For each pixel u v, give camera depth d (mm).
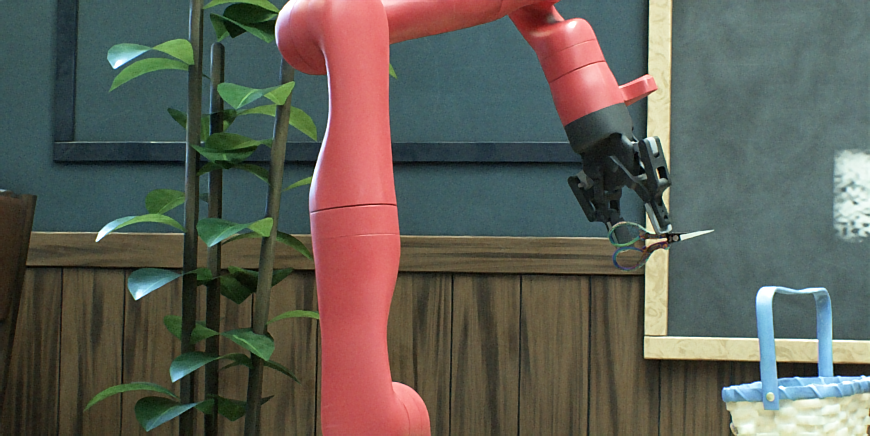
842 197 3007
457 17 2533
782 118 3031
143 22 3271
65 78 3288
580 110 2598
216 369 2938
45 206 3291
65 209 3283
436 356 3136
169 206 3035
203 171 2892
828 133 3016
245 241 3208
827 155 3014
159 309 3237
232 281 2979
